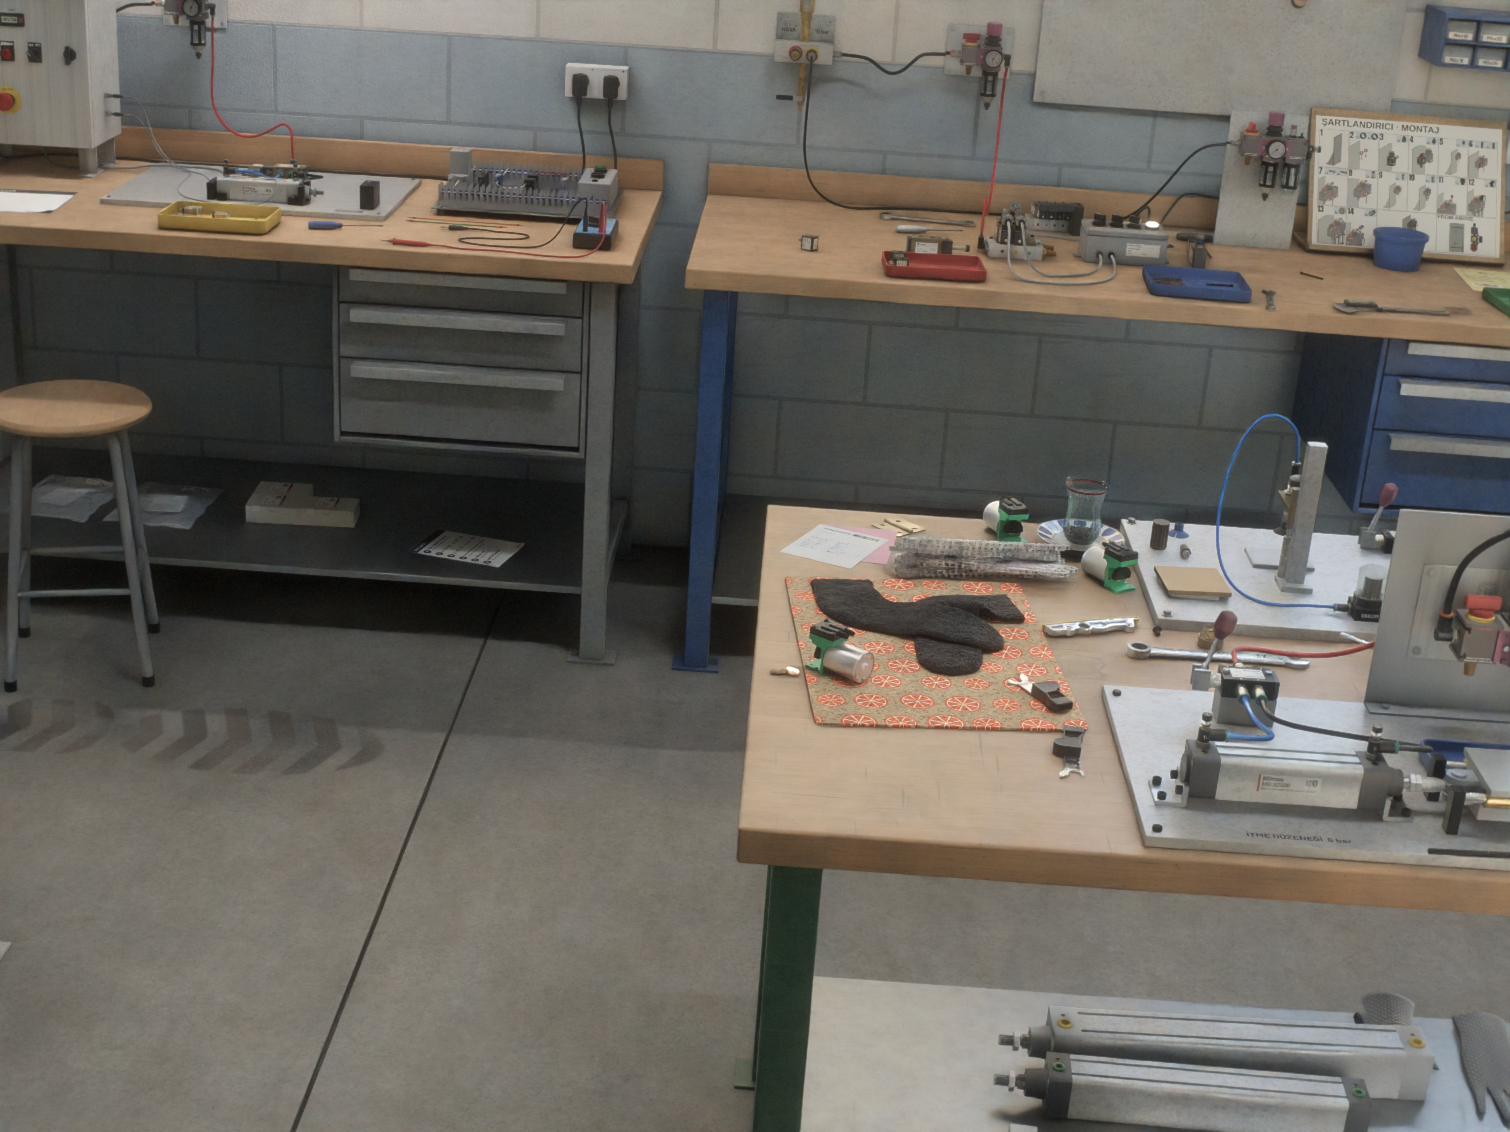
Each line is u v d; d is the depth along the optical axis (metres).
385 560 4.351
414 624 4.465
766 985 2.038
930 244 4.173
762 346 4.792
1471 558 2.071
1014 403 4.819
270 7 4.543
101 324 4.832
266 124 4.641
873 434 4.861
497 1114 2.891
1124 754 2.086
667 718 4.110
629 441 4.789
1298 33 4.461
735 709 4.167
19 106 4.352
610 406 4.125
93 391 4.060
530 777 3.841
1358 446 4.137
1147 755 2.087
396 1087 2.934
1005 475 4.887
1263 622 2.430
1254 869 1.917
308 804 3.691
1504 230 4.601
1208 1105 2.659
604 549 4.240
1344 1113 2.649
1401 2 4.427
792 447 4.881
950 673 2.259
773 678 2.235
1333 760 1.979
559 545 4.493
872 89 4.561
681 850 3.621
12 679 4.027
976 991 2.955
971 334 4.761
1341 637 2.389
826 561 2.567
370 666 4.251
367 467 4.941
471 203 4.282
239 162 4.656
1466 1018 2.915
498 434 4.161
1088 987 3.288
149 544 4.353
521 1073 2.984
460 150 4.366
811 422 4.856
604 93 4.523
